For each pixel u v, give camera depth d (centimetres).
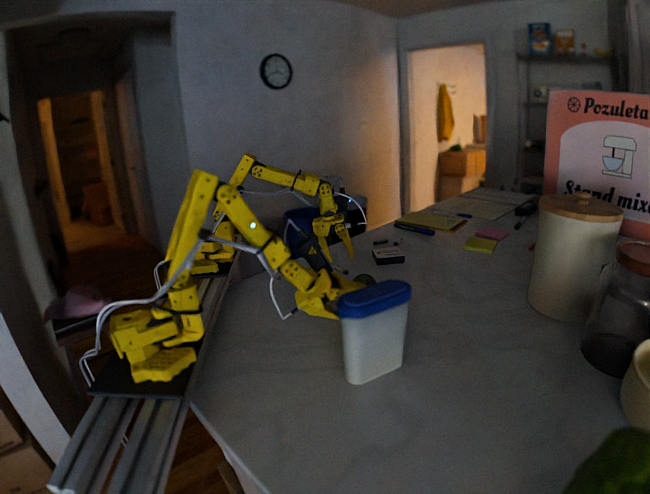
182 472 111.4
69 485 22.1
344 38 292.4
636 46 142.5
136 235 430.0
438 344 48.6
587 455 25.2
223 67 223.2
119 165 397.6
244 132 248.1
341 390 41.5
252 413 38.3
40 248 215.5
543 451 27.6
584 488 15.6
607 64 200.0
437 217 107.8
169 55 297.7
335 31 283.3
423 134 413.3
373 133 347.4
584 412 30.8
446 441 31.9
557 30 203.1
